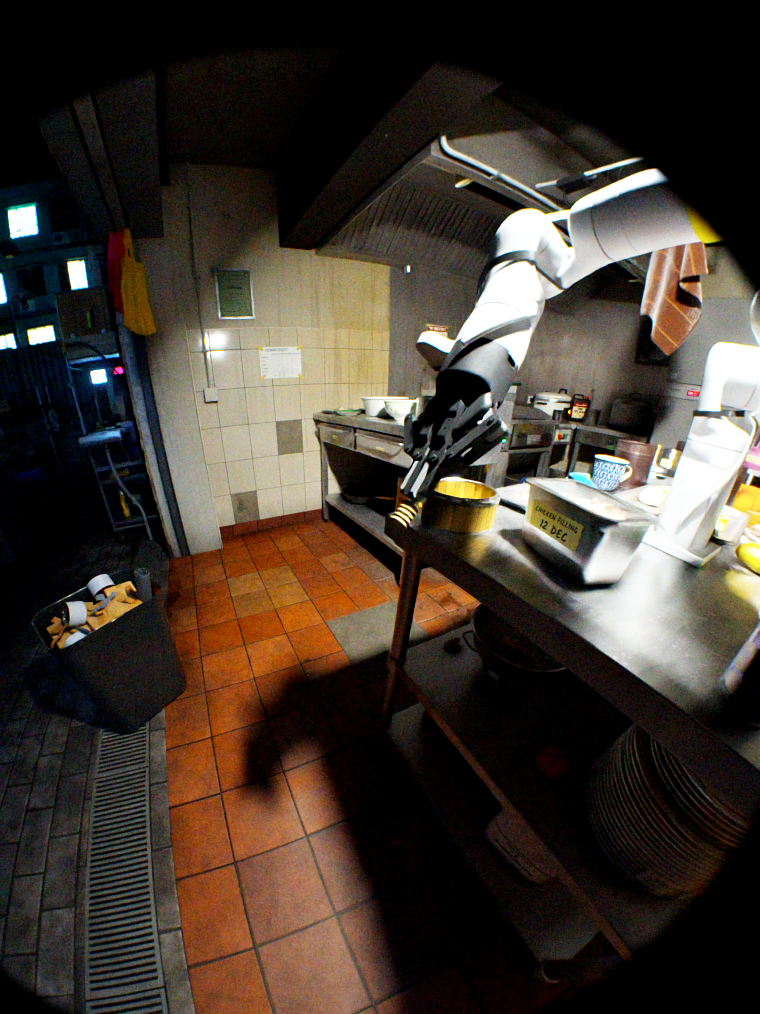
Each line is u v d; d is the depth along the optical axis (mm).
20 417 3445
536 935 390
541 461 2449
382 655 1311
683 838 213
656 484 690
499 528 503
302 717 1070
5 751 891
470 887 576
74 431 3742
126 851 672
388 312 2059
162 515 2016
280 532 2487
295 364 2030
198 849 695
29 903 509
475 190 936
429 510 514
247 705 1122
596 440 2232
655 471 805
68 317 1609
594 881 293
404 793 815
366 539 2307
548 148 803
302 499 2540
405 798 801
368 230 1566
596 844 336
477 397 268
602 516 293
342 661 1297
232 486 2281
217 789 848
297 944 506
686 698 188
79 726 1022
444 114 571
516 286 243
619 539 298
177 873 637
